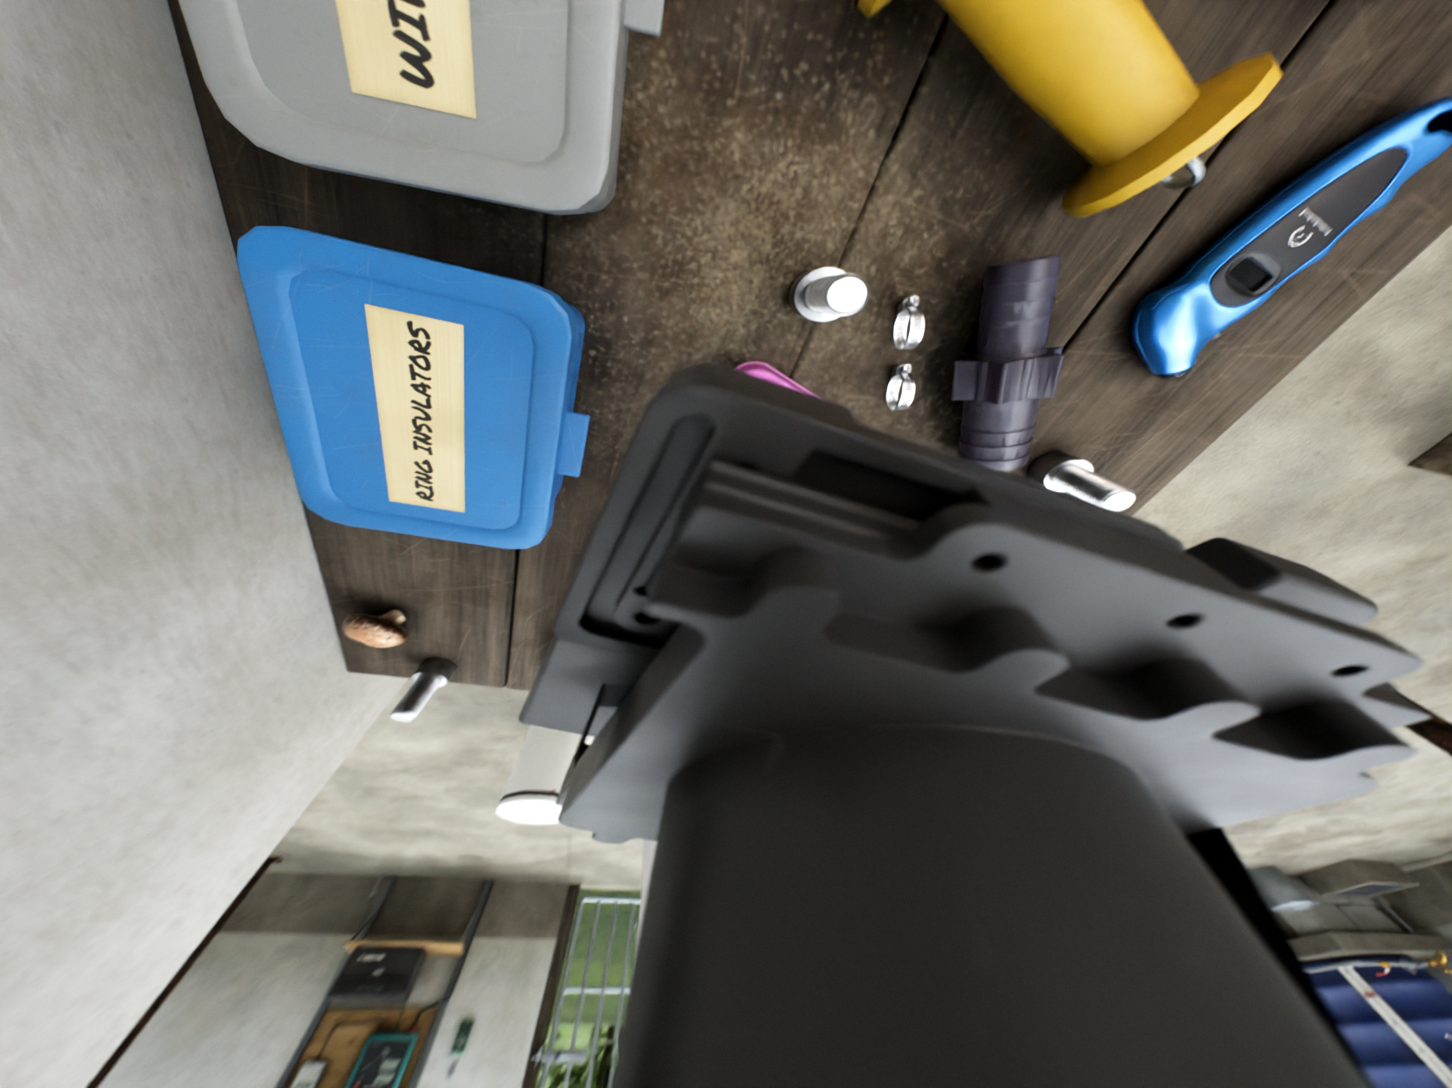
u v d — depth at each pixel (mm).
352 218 227
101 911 270
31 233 166
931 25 191
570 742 1809
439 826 2712
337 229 229
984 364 245
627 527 54
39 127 160
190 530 256
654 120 207
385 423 221
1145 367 283
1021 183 225
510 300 187
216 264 229
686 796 51
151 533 236
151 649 254
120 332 199
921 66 199
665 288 249
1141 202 231
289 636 359
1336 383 1142
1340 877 3554
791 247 239
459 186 164
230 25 139
